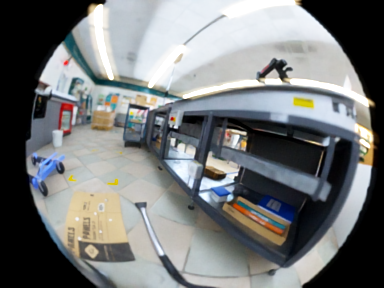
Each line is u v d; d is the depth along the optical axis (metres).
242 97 0.498
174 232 0.478
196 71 3.831
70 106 1.018
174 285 0.144
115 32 1.006
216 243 0.440
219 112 0.582
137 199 0.662
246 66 2.651
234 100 0.540
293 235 0.298
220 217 0.523
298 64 1.366
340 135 0.119
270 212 0.534
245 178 1.033
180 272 0.226
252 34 1.233
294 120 0.276
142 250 0.290
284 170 0.325
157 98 6.480
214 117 0.632
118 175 0.865
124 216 0.457
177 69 3.825
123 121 5.533
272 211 0.527
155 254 0.295
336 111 0.143
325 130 0.175
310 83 1.475
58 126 0.724
